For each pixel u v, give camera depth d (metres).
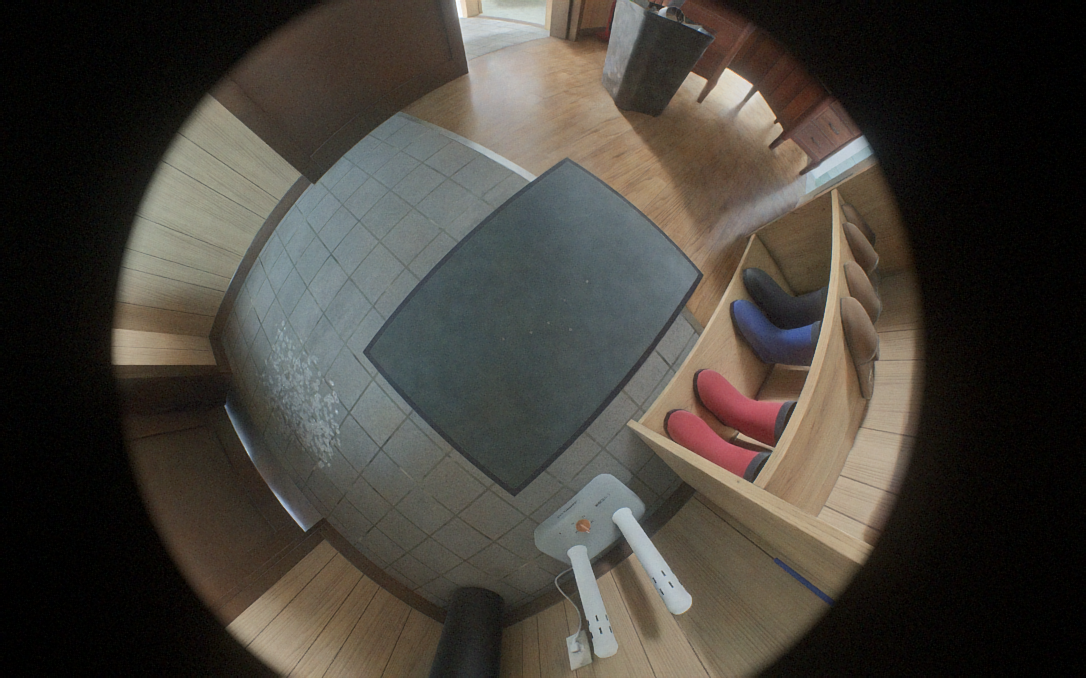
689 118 0.677
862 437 0.155
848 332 0.169
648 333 0.637
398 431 0.637
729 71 0.724
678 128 0.673
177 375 0.333
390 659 0.276
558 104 0.675
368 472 0.632
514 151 0.665
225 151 0.235
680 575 0.356
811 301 0.377
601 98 0.678
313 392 0.641
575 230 0.647
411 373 0.636
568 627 0.415
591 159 0.663
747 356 0.579
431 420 0.636
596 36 0.703
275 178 0.501
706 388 0.523
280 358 0.645
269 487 0.628
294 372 0.643
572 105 0.675
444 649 0.325
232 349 0.648
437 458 0.634
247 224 0.518
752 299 0.585
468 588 0.603
